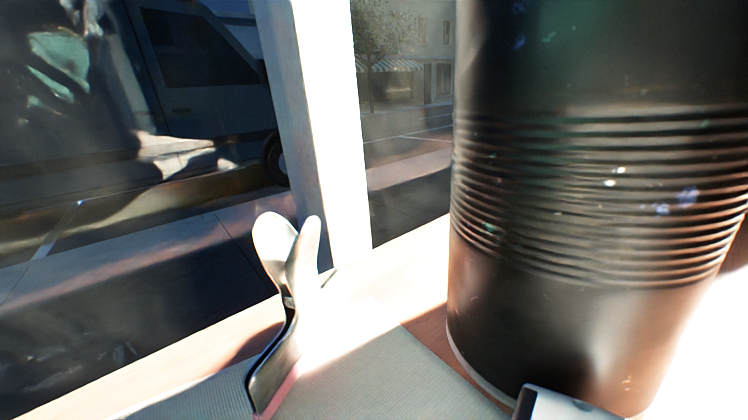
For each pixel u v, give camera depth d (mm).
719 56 61
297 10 197
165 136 3149
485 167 100
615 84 69
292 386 142
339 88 232
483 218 107
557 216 87
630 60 66
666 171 72
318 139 233
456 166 121
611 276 87
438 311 183
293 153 270
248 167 5542
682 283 86
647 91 67
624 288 87
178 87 3103
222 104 3406
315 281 153
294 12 196
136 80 2884
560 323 99
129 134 2959
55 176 2710
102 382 153
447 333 163
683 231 78
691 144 69
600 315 92
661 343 97
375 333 169
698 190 73
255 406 120
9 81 2400
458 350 147
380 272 227
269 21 226
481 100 95
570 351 101
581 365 102
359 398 134
